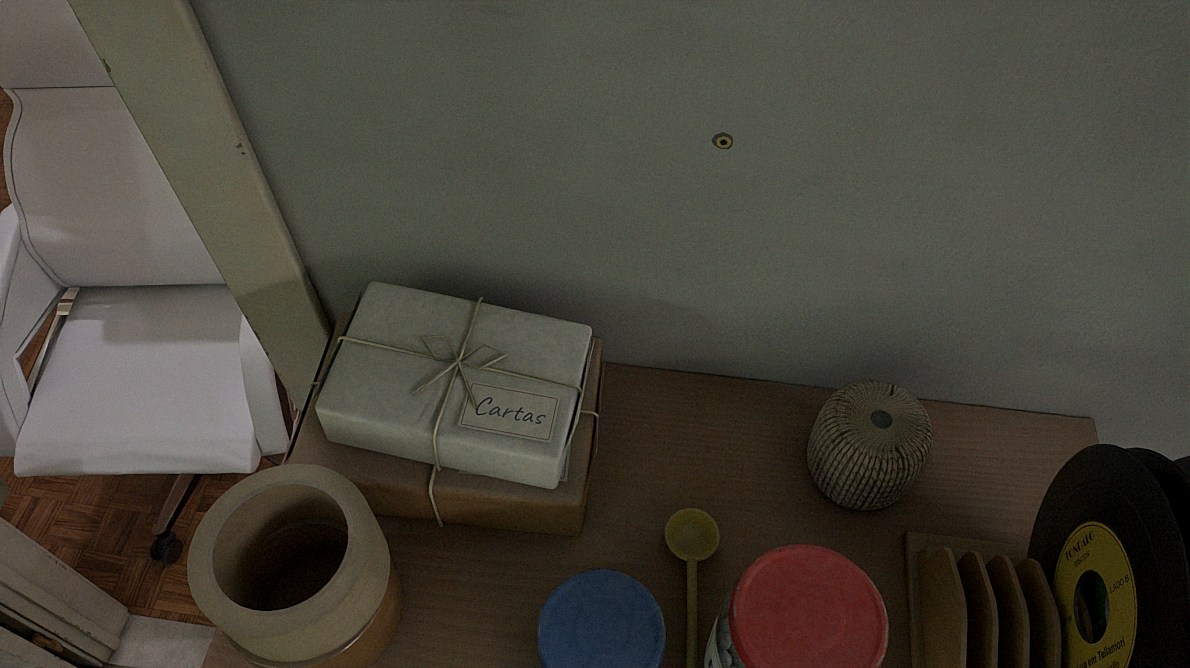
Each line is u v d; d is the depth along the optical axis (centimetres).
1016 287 53.5
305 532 54.8
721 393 64.9
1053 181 46.3
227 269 62.1
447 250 58.6
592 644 47.2
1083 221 48.3
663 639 47.3
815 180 48.8
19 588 168.8
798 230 52.2
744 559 57.3
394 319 55.5
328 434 54.2
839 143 46.4
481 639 54.4
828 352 61.8
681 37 42.5
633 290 59.2
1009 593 49.5
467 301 56.9
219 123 50.2
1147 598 40.2
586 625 47.8
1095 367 58.8
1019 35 39.7
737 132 46.8
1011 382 61.5
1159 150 43.7
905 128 44.9
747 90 44.4
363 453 55.7
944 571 51.0
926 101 43.4
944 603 50.4
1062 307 54.3
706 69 43.8
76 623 187.2
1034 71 41.1
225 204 56.2
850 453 54.2
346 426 52.5
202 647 203.4
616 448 62.3
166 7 44.0
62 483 229.1
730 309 59.4
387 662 53.6
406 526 58.9
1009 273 52.6
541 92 46.5
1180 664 37.1
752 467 61.3
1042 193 47.1
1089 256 50.4
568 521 56.1
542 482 53.7
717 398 64.7
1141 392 60.3
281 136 52.0
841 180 48.5
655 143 48.2
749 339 61.9
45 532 221.0
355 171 53.6
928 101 43.4
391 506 57.0
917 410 55.5
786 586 43.4
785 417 63.7
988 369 60.7
